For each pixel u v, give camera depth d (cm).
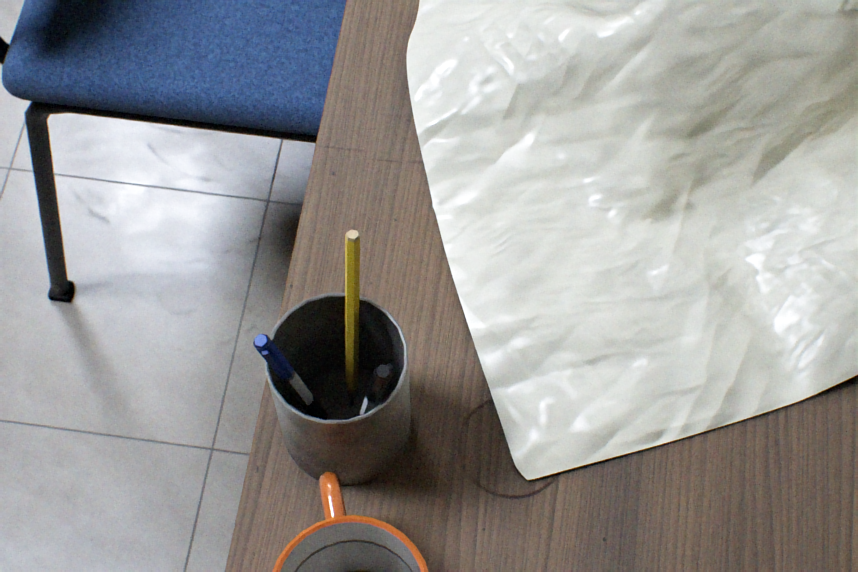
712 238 87.1
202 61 126.6
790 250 85.5
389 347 77.8
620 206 87.4
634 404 81.8
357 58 93.5
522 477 80.5
